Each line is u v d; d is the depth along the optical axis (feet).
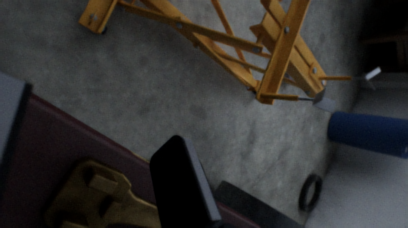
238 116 4.229
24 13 2.044
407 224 5.602
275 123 5.097
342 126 6.771
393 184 6.313
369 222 6.168
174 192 0.253
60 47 2.272
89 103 2.535
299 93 5.604
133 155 0.869
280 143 5.381
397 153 5.770
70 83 2.381
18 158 0.626
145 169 0.896
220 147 4.045
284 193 5.936
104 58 2.562
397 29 8.785
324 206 7.154
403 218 5.731
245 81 3.806
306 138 6.265
